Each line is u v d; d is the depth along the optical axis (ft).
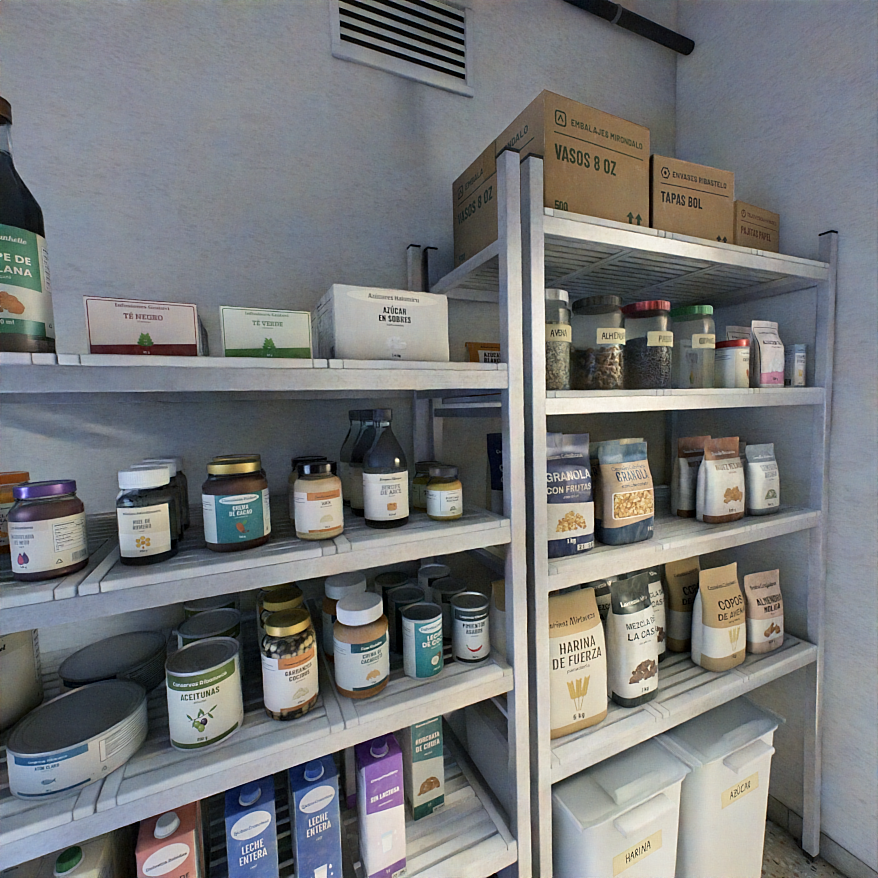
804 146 4.096
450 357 4.171
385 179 3.823
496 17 4.189
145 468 2.019
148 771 1.973
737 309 4.711
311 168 3.566
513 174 2.463
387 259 3.867
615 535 3.115
